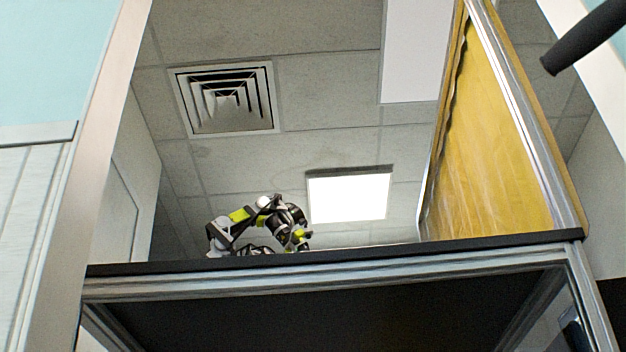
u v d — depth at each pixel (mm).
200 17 2573
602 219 3262
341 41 2755
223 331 1282
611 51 947
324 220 4049
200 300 1133
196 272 1026
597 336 906
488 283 1163
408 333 1374
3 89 925
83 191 838
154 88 2921
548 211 1232
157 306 1148
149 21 2561
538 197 1307
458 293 1192
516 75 1329
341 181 3671
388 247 1034
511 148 1458
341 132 3321
